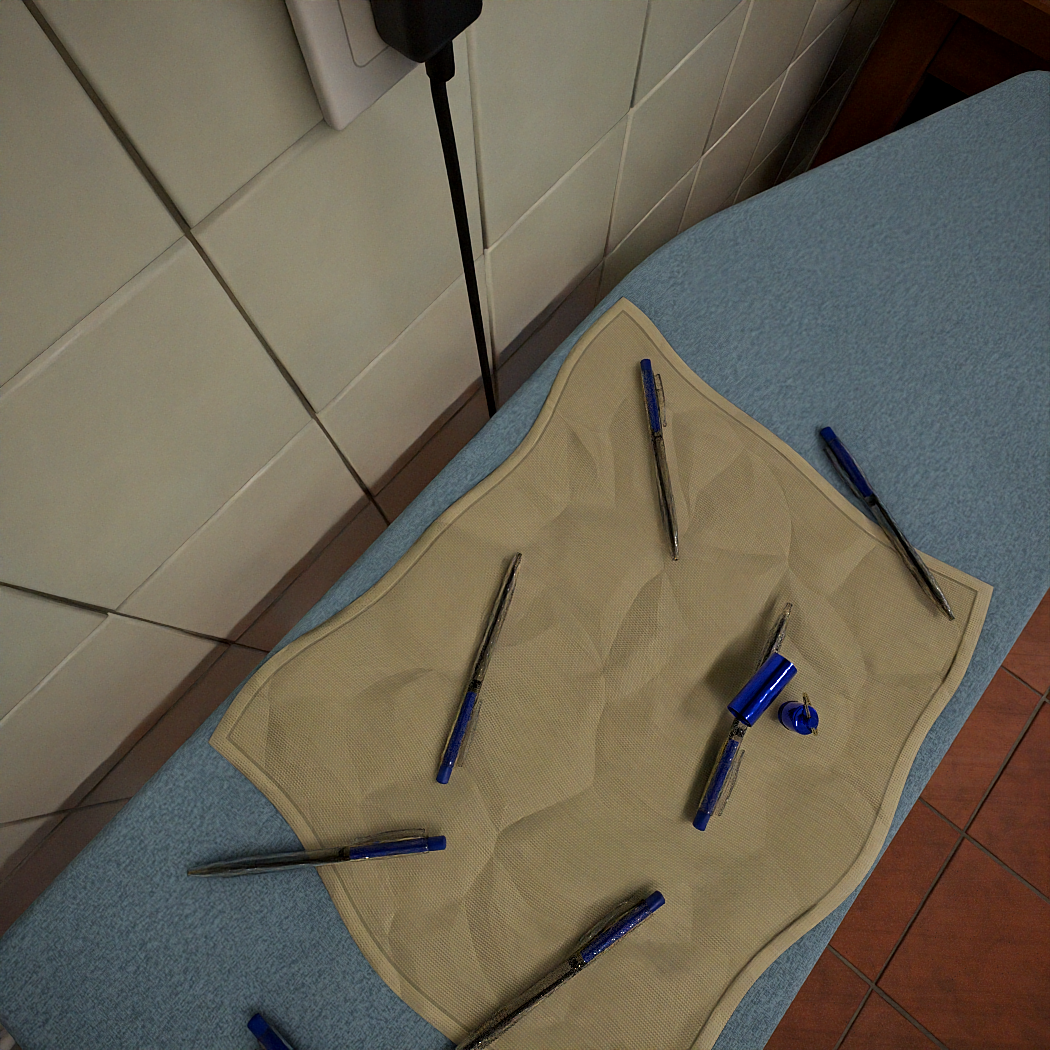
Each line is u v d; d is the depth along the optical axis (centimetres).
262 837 37.7
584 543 42.8
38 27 16.8
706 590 41.9
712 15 46.1
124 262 22.7
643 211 60.3
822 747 39.2
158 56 19.4
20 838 43.3
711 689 40.2
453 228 37.4
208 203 23.9
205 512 36.0
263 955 36.0
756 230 50.0
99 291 22.7
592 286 62.4
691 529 43.1
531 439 44.8
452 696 40.0
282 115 24.0
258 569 45.4
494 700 39.9
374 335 38.0
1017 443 45.1
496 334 51.8
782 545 42.8
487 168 36.3
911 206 50.7
